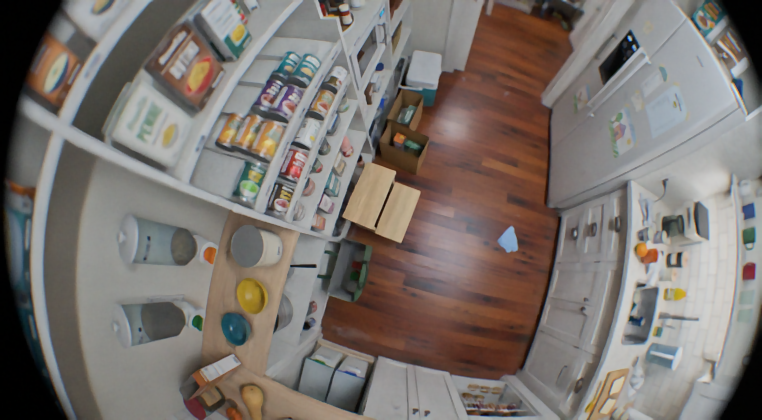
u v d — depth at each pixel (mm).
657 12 357
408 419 816
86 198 252
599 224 1168
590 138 1198
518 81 2066
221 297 856
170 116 327
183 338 684
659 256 735
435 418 857
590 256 1176
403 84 2080
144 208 482
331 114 918
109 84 238
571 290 1276
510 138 1928
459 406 987
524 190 1826
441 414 900
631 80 742
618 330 731
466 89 2050
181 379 626
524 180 1844
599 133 1096
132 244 354
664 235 726
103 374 212
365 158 1826
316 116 885
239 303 791
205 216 794
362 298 1709
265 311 842
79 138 118
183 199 656
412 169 1805
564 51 2190
